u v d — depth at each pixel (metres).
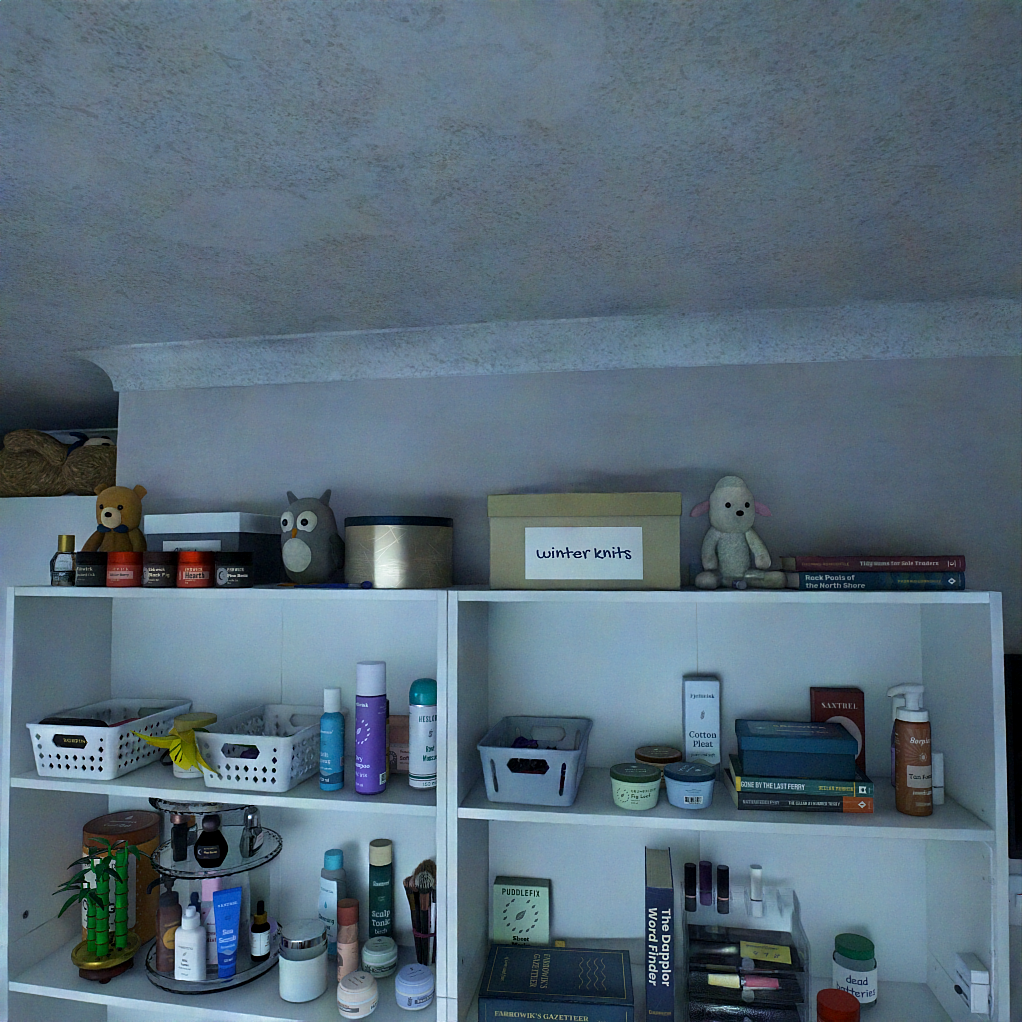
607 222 0.937
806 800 1.063
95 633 1.430
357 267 1.081
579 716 1.317
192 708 1.437
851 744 1.060
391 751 1.267
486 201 0.881
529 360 1.394
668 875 1.110
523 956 1.203
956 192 0.849
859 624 1.251
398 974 1.170
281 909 1.383
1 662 1.801
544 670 1.332
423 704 1.179
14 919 1.214
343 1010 1.117
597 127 0.727
